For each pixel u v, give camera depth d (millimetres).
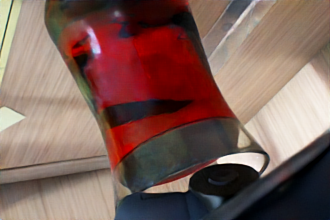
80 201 355
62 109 281
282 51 314
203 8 246
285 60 326
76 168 355
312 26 300
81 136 316
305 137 347
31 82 249
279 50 311
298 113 351
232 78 321
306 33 305
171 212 83
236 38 280
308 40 314
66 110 283
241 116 381
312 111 340
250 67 317
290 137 359
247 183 84
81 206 353
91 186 365
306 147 54
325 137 55
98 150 343
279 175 52
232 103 354
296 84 350
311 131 342
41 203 342
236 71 315
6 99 253
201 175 89
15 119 271
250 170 88
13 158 310
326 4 284
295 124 354
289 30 295
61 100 272
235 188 83
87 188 362
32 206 338
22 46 223
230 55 294
